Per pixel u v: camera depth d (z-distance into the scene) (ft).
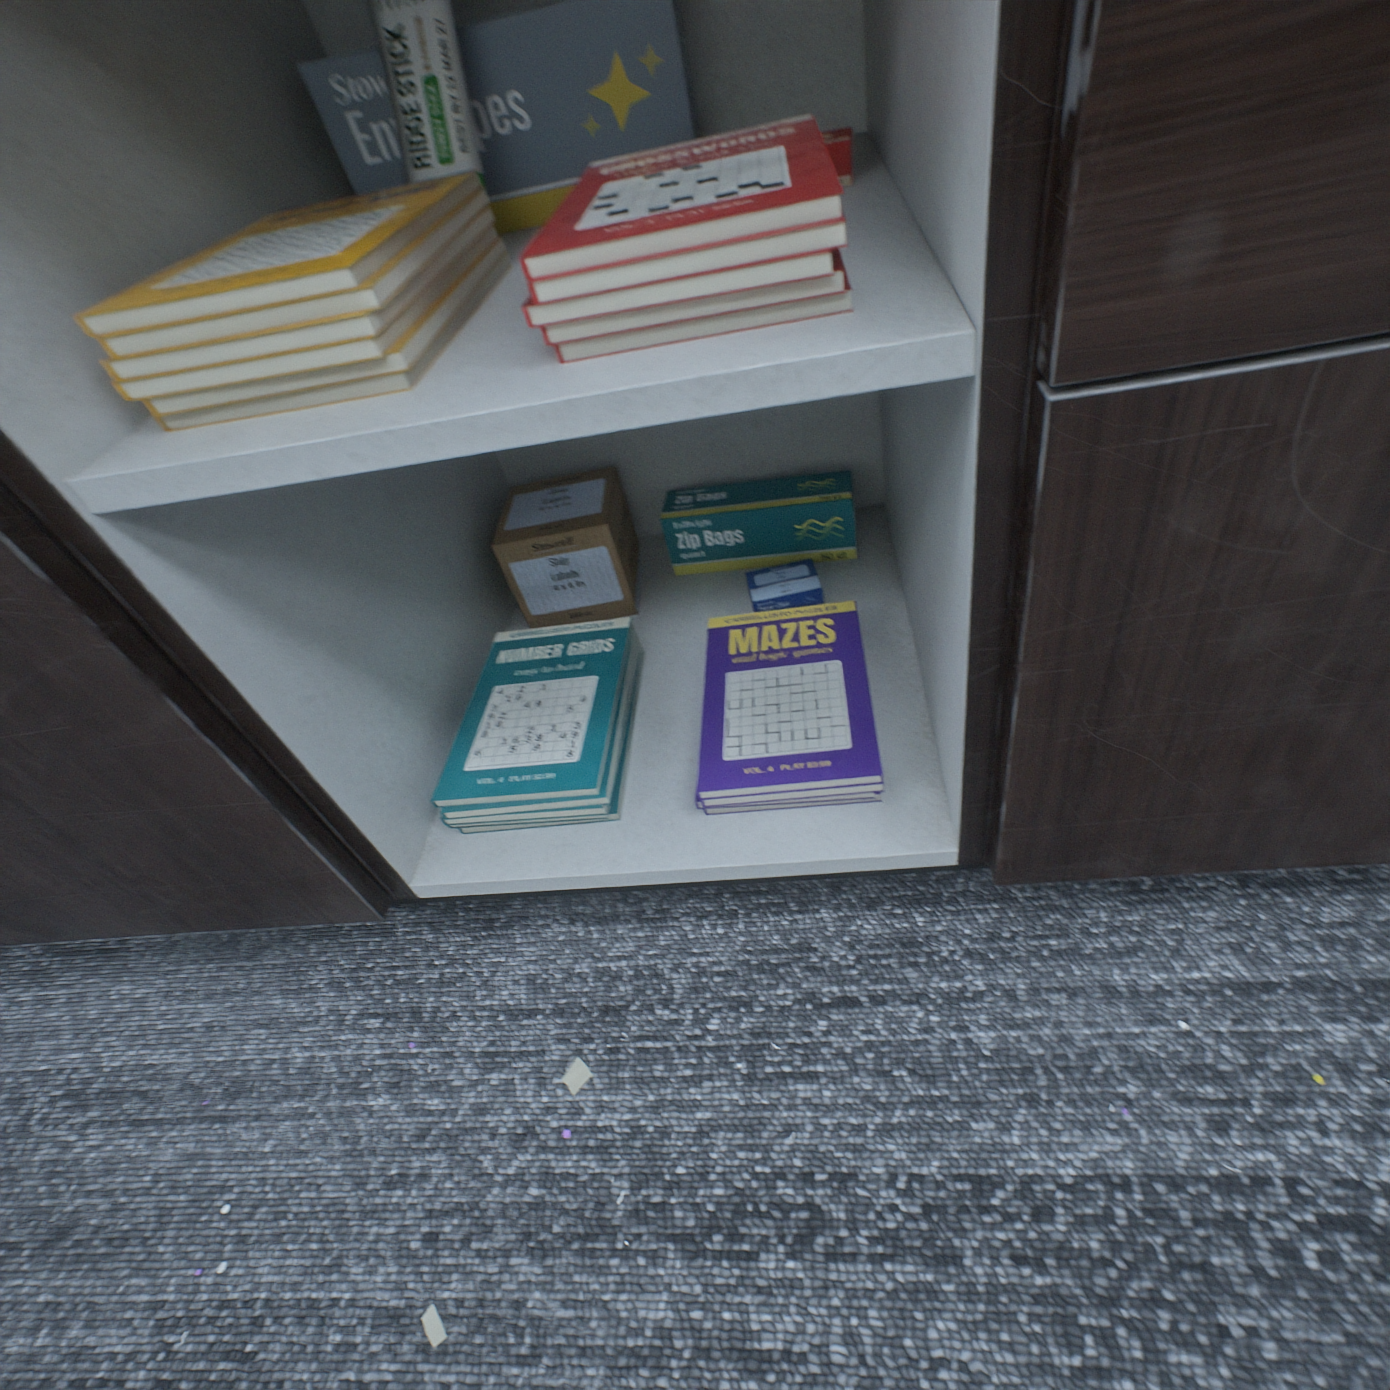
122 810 1.588
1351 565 1.048
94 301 1.222
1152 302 0.826
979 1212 1.493
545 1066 1.854
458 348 1.259
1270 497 0.981
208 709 1.428
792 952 1.950
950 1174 1.545
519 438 1.057
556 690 2.088
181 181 1.421
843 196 1.522
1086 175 0.749
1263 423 0.914
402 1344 1.517
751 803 1.830
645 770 2.017
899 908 1.982
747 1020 1.845
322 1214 1.711
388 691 1.885
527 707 2.060
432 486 2.199
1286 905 1.807
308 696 1.601
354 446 1.076
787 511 2.416
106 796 1.555
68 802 1.575
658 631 2.433
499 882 1.851
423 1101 1.847
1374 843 1.485
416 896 1.917
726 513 2.442
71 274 1.191
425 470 2.169
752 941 1.992
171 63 1.436
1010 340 0.922
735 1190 1.594
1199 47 0.682
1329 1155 1.464
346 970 2.152
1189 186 0.752
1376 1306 1.316
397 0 1.553
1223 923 1.803
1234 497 0.983
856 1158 1.595
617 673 2.093
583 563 2.369
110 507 1.165
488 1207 1.657
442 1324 1.526
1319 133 0.722
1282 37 0.677
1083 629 1.146
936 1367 1.350
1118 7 0.666
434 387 1.141
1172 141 0.728
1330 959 1.707
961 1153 1.567
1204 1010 1.677
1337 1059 1.571
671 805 1.916
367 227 1.222
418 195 1.373
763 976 1.918
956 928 1.915
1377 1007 1.625
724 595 2.506
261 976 2.190
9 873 1.783
